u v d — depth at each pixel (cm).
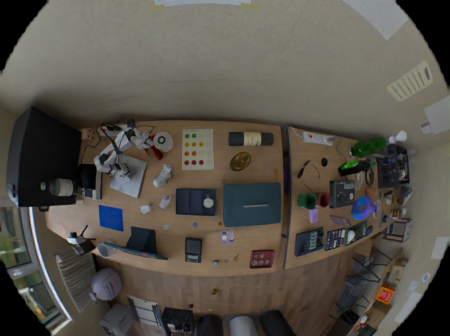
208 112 73.0
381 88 29.0
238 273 61.9
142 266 58.6
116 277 107.8
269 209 58.7
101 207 61.0
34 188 26.7
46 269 33.7
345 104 49.7
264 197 59.3
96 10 10.3
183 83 48.9
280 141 72.9
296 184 70.3
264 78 45.0
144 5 15.4
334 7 11.3
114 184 62.3
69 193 47.2
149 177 65.7
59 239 67.6
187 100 61.2
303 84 44.5
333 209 70.0
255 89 52.2
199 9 19.7
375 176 76.7
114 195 62.9
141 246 52.1
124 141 40.6
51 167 40.0
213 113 74.1
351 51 22.0
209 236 64.0
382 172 76.6
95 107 55.1
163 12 19.0
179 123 70.5
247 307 122.7
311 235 63.6
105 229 59.5
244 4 18.1
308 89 46.8
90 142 65.3
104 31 18.2
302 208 68.8
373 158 75.8
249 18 22.1
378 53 16.0
